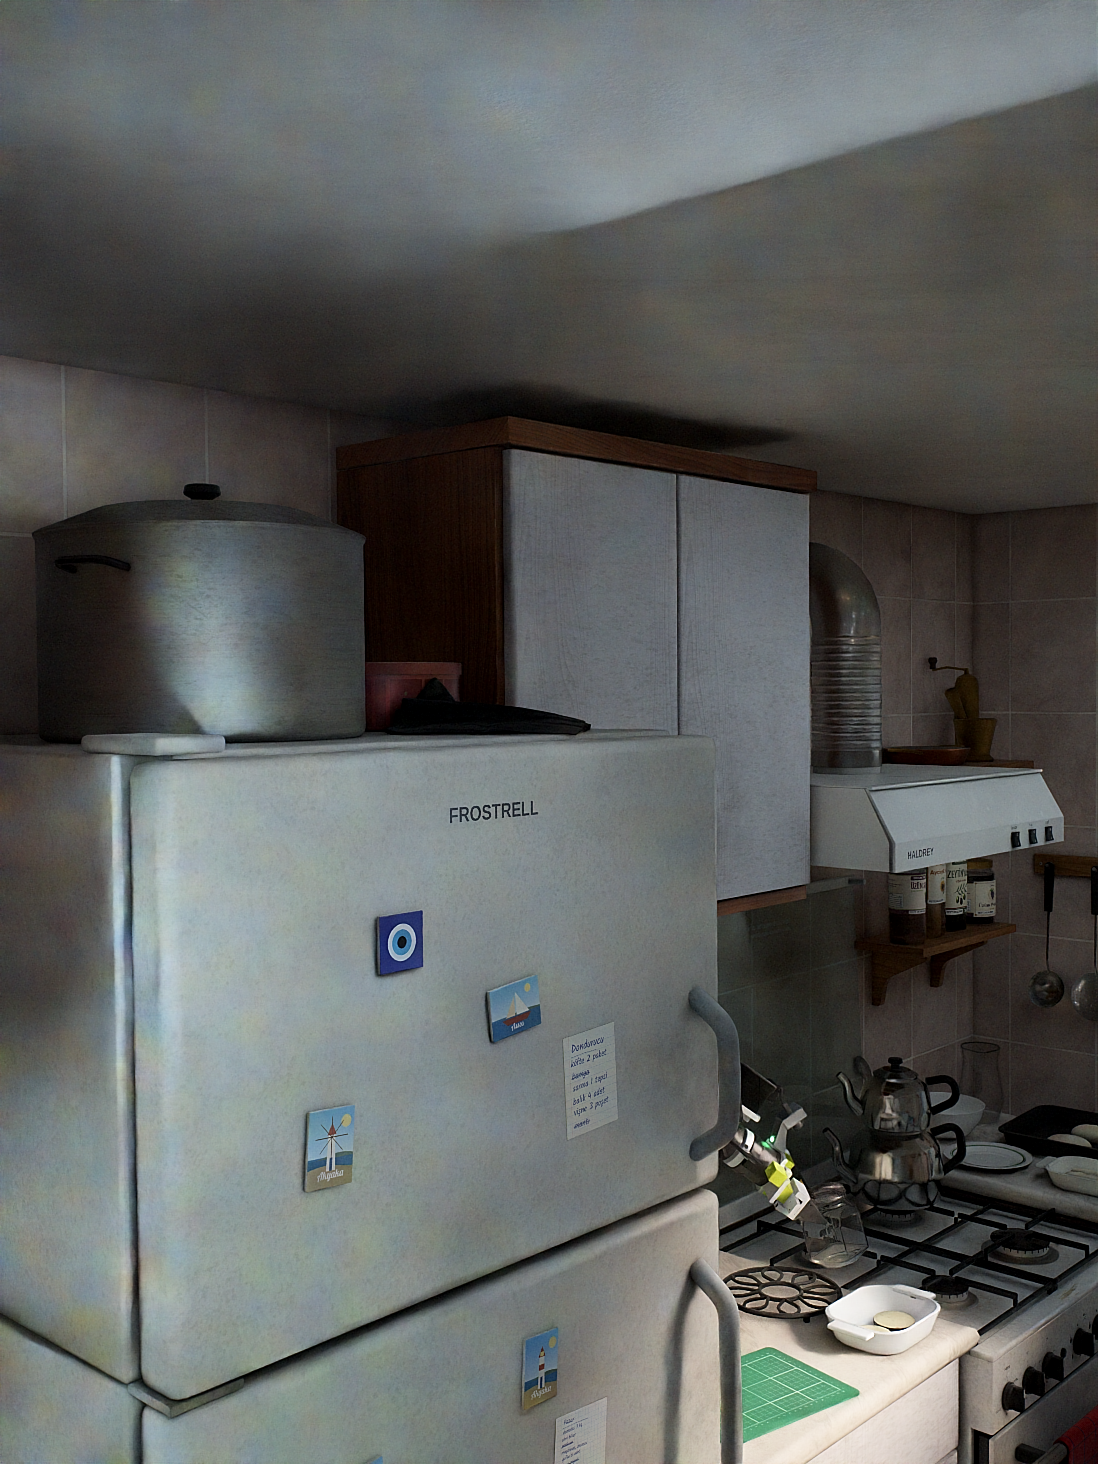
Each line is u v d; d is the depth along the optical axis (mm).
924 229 1276
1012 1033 3419
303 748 1302
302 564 1400
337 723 1442
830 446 2439
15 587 1739
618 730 1665
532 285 1443
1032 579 3355
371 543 2036
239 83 955
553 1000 1441
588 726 1633
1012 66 940
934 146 1079
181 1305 1141
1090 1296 2460
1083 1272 2519
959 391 1988
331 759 1242
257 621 1372
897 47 910
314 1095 1230
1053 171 1134
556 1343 1443
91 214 1216
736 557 2216
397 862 1292
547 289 1458
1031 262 1380
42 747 1317
